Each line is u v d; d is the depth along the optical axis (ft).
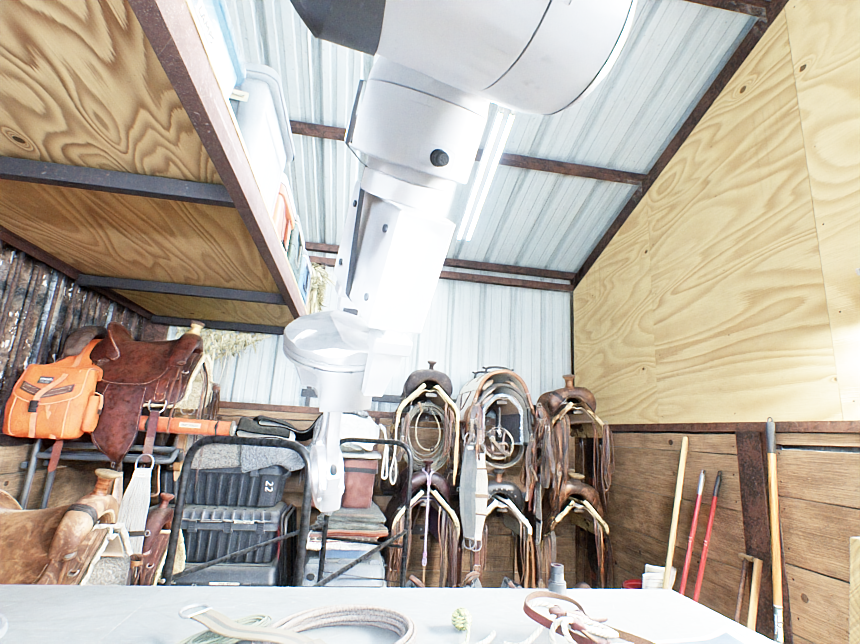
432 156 1.017
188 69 3.216
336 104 10.195
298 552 4.894
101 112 4.249
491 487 11.077
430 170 1.033
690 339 9.462
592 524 11.821
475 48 0.716
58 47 3.522
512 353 14.551
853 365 6.289
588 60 0.765
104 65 3.675
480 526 10.600
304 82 9.768
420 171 1.031
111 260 8.313
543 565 13.012
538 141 11.082
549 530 11.088
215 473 10.198
